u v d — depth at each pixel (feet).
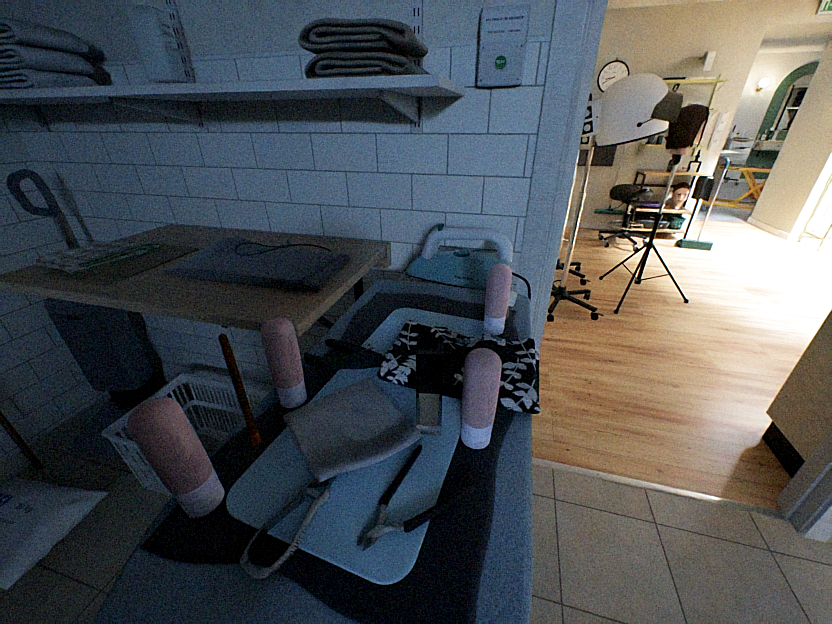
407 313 2.344
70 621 3.220
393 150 3.137
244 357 5.001
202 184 3.845
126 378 4.824
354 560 1.032
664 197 7.786
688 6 10.983
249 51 3.087
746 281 9.835
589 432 5.131
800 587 3.427
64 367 4.939
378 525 1.101
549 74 2.566
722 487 4.358
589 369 6.418
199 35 3.138
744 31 10.909
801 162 12.867
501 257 2.737
